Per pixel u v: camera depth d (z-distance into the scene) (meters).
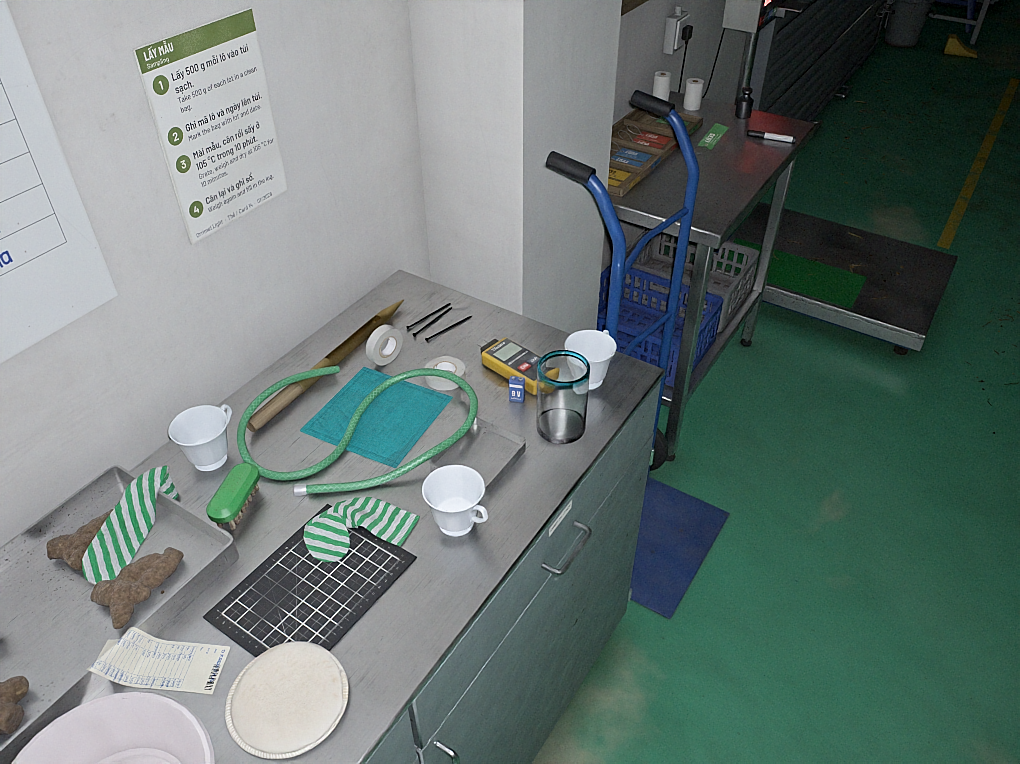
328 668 1.009
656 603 2.089
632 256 1.635
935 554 2.207
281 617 1.083
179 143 1.169
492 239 1.699
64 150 1.031
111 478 1.247
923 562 2.187
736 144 2.274
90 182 1.078
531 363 1.439
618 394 1.423
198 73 1.154
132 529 1.184
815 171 3.925
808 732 1.835
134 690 1.007
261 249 1.389
